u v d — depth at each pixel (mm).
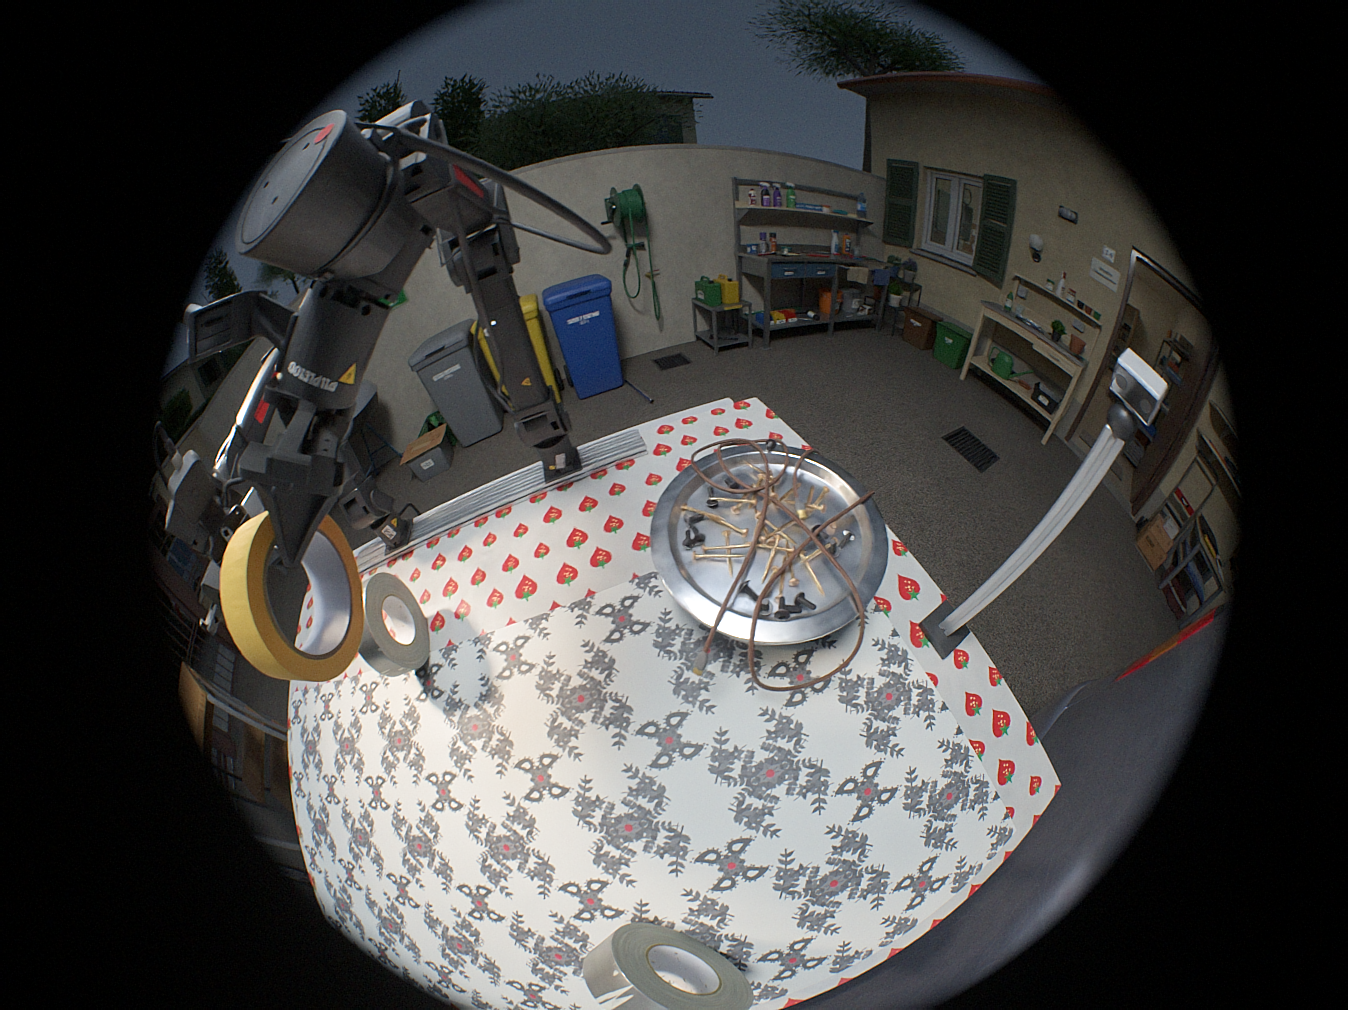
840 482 372
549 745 291
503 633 384
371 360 1741
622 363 2861
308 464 64
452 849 178
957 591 1196
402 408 2174
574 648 371
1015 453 1759
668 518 353
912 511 1520
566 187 1632
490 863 179
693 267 2534
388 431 2214
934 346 2723
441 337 1624
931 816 190
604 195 1797
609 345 2221
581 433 2169
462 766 260
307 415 78
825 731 285
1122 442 87
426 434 2045
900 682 304
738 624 272
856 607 270
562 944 115
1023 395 1904
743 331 3167
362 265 68
